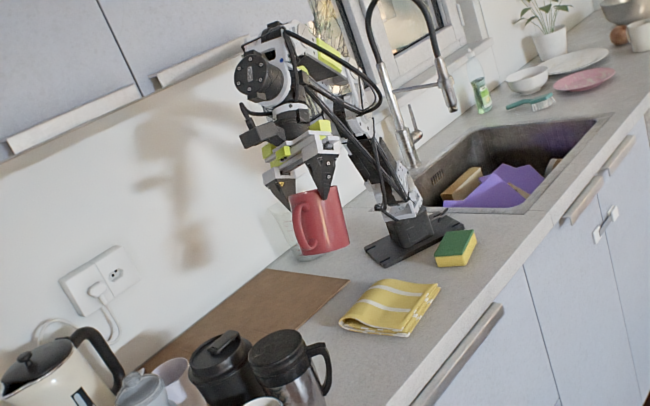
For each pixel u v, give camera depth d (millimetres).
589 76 2004
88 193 1229
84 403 970
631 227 1661
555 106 1882
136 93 901
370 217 1602
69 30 863
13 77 812
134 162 1298
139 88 941
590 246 1472
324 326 1187
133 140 1296
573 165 1450
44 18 839
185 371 1003
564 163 1474
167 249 1354
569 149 1774
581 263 1437
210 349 944
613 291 1575
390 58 1964
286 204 982
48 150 1174
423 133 2009
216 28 1036
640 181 1706
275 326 1246
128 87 892
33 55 829
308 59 1029
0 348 1117
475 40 2290
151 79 952
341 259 1433
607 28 2544
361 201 1731
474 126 1980
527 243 1222
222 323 1342
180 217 1377
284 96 919
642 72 1882
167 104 1352
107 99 870
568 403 1392
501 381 1183
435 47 1585
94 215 1238
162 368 1053
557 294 1350
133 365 1300
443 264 1225
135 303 1302
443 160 1838
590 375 1477
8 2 807
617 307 1594
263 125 888
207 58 986
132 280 1255
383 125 1867
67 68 861
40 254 1165
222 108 1454
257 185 1529
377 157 1170
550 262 1325
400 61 1999
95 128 1239
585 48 2379
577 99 1868
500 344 1180
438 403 1038
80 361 993
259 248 1535
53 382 943
